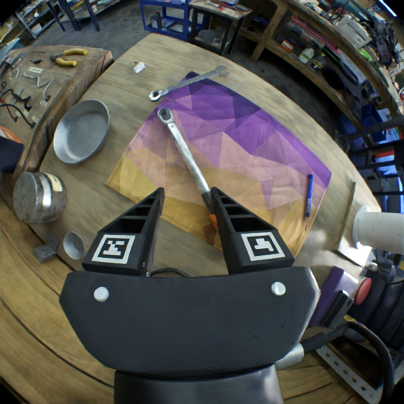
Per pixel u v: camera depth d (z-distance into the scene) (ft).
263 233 0.271
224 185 0.867
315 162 0.947
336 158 0.983
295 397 0.407
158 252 0.832
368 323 1.027
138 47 0.774
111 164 0.790
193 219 0.850
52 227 0.739
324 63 2.578
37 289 0.445
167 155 0.826
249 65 3.865
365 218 0.903
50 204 0.598
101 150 0.779
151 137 0.812
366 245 0.891
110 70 0.758
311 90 4.186
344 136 3.980
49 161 0.725
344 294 0.819
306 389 0.471
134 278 0.165
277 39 2.918
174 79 0.820
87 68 0.671
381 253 5.042
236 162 0.873
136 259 0.211
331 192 0.976
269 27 2.358
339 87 3.215
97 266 0.192
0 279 0.268
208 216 0.859
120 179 0.796
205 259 0.865
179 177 0.836
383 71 1.598
